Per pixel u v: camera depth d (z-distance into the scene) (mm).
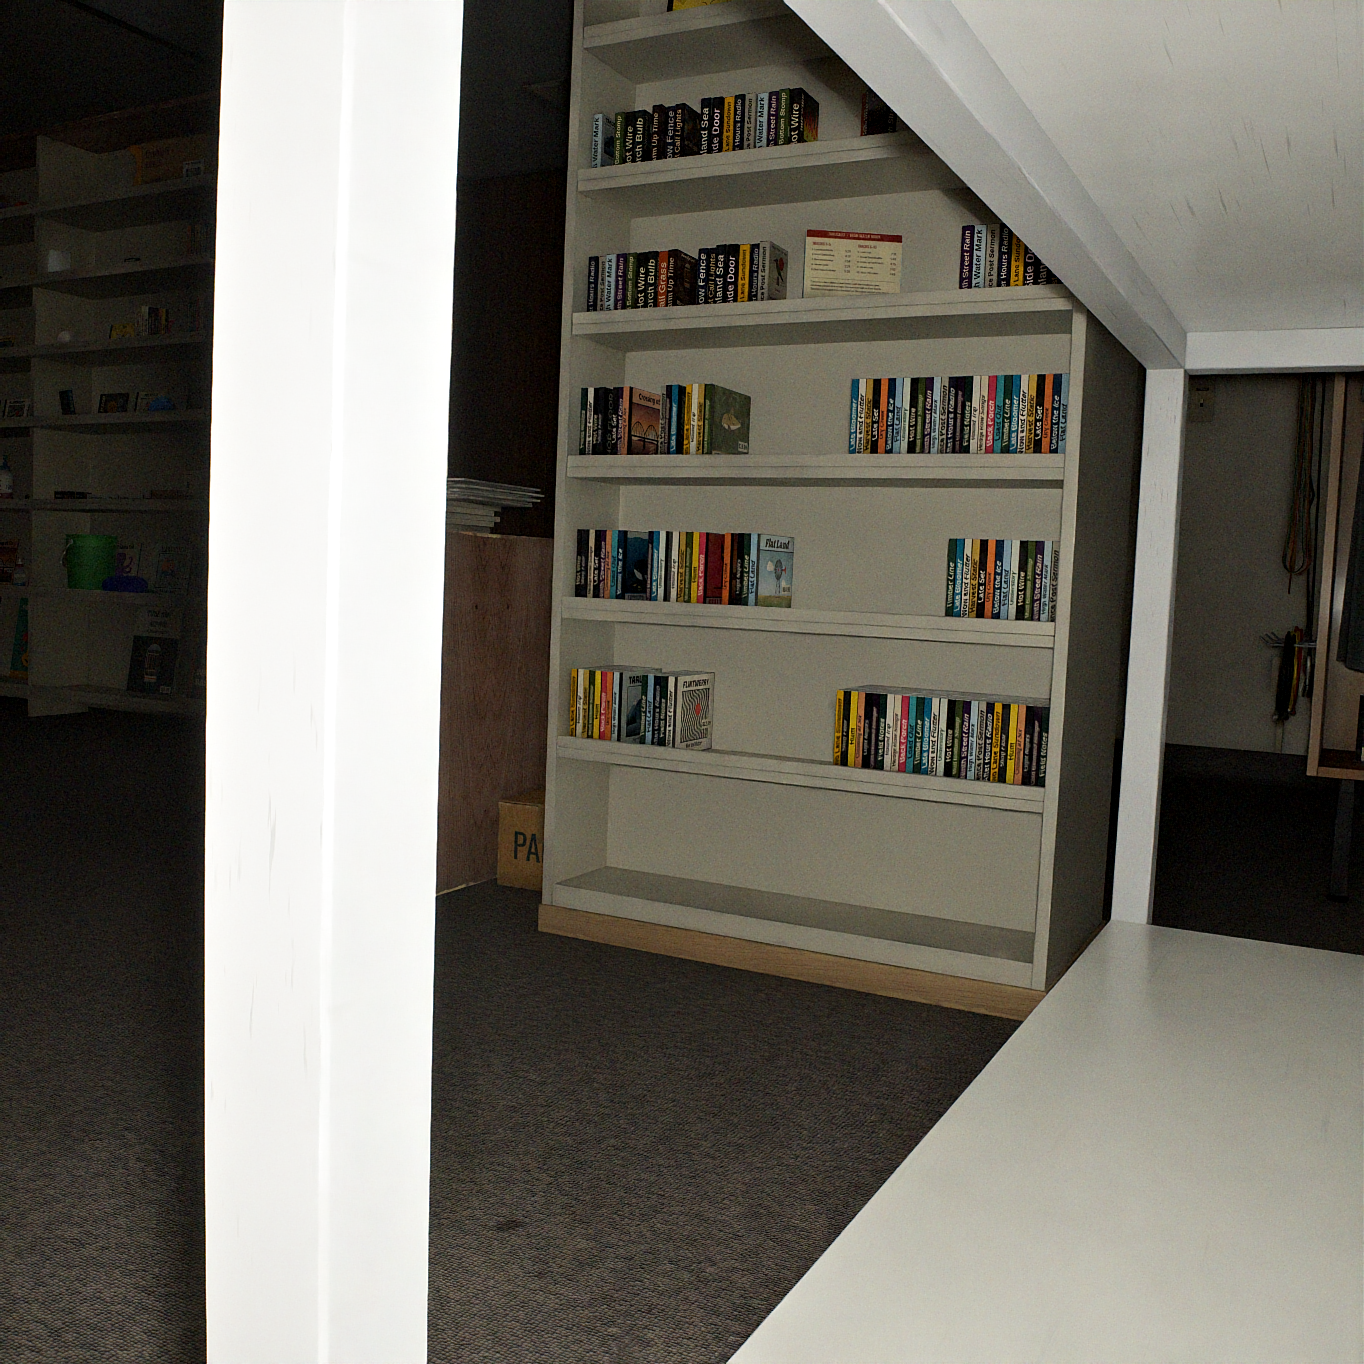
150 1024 1617
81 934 1985
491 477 5462
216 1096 298
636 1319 1018
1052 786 1741
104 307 4640
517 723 2510
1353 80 667
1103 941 1317
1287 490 4082
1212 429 4175
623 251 2167
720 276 1949
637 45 1994
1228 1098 910
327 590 274
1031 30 632
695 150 2009
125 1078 1444
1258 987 1176
